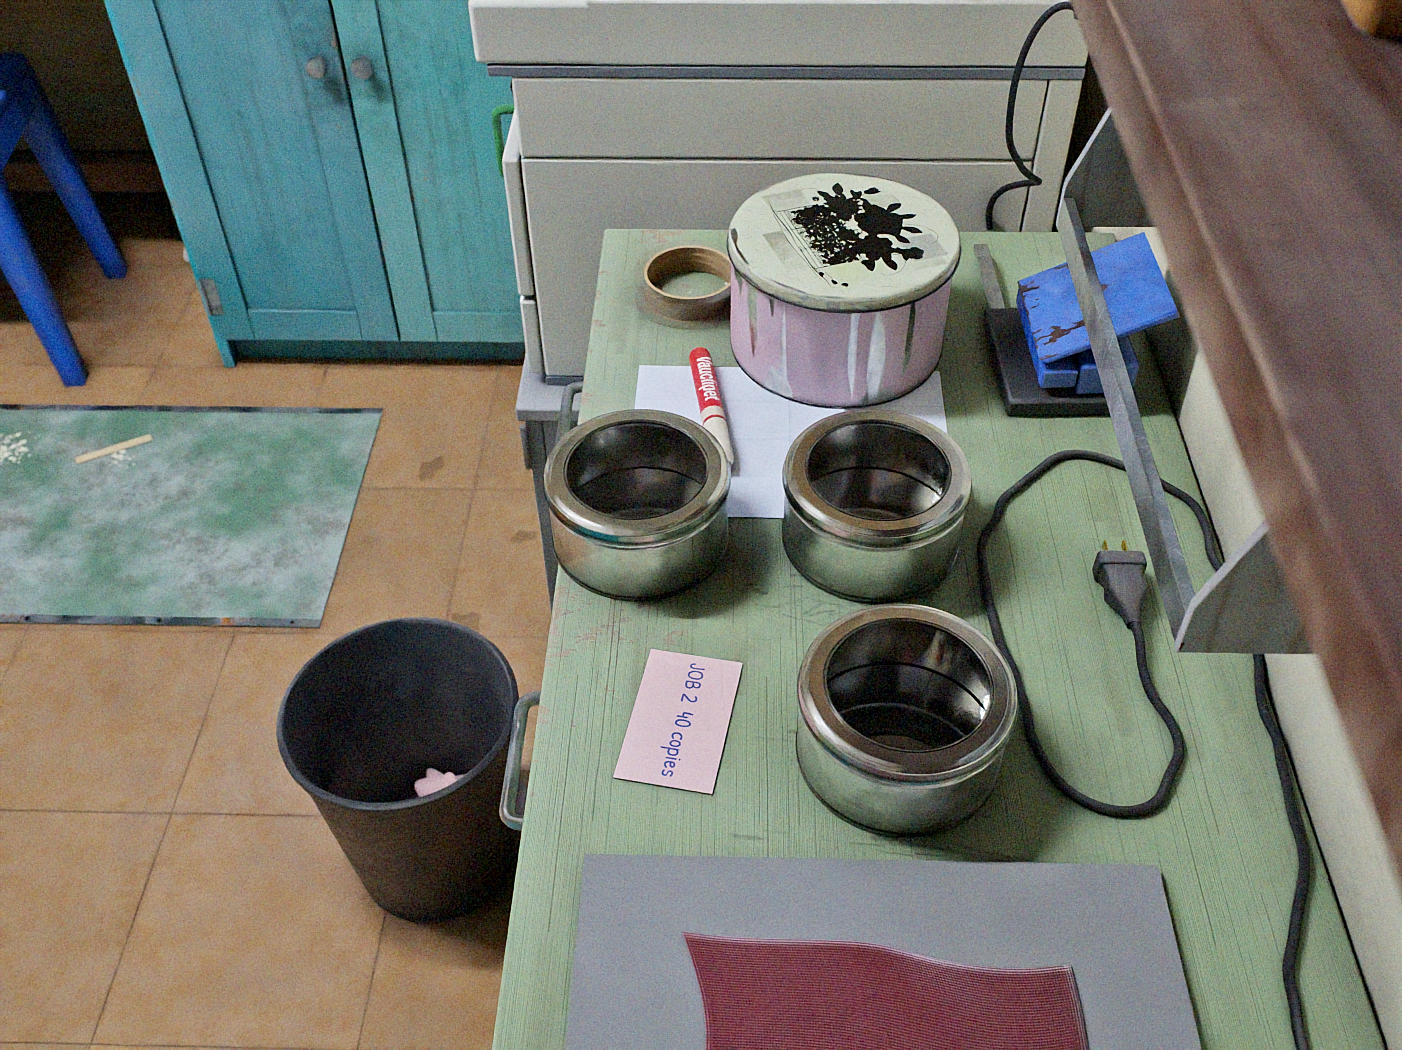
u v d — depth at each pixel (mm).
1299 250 280
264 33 1910
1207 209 291
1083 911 736
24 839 1703
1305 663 801
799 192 1068
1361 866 727
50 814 1729
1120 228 1202
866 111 1206
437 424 2251
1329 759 768
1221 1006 706
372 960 1585
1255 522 881
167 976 1573
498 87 1958
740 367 1076
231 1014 1540
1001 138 1221
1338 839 755
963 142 1225
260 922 1620
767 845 776
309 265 2188
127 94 2640
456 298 2226
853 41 1160
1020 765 812
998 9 1137
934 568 898
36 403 2300
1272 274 274
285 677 1880
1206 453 975
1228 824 782
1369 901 717
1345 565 219
